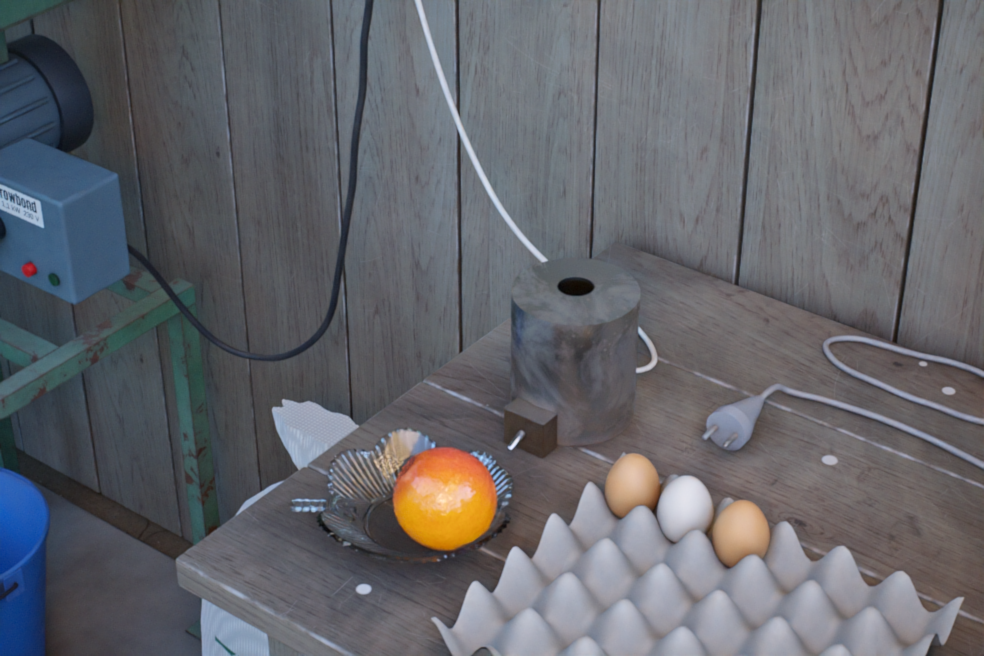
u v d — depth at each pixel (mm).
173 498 2520
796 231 1667
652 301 1690
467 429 1523
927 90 1519
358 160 1981
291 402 1952
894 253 1611
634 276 1727
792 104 1607
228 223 2170
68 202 1775
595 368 1461
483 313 1970
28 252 1839
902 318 1638
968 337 1603
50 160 1842
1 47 2009
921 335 1633
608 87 1724
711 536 1380
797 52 1579
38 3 1903
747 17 1593
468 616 1297
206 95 2090
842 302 1671
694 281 1719
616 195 1778
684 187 1722
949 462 1483
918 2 1485
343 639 1309
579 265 1509
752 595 1321
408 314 2044
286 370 2229
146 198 2248
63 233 1786
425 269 1994
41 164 1835
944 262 1583
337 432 1906
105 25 2146
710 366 1601
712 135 1675
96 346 2006
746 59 1614
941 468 1477
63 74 2045
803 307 1701
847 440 1509
